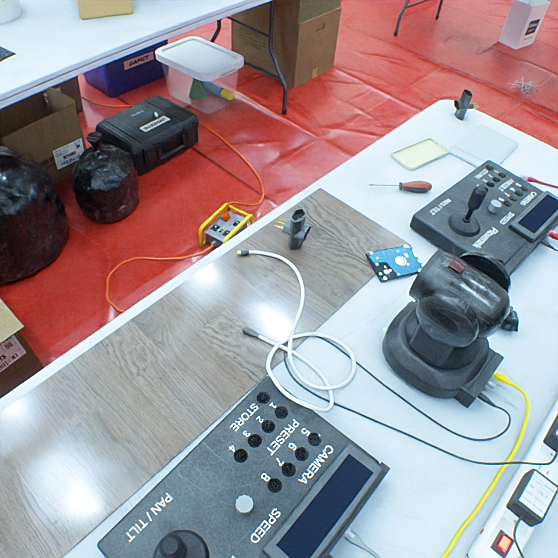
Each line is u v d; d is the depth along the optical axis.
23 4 1.682
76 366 0.732
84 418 0.678
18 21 1.577
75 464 0.634
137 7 1.691
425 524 0.612
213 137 2.411
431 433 0.698
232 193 2.134
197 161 2.273
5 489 0.604
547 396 0.747
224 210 1.880
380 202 1.034
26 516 0.584
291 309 0.830
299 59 2.672
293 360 0.768
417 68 3.089
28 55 1.408
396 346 0.737
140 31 1.550
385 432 0.696
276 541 0.543
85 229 1.939
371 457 0.629
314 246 0.932
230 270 0.880
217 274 0.872
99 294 1.728
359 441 0.685
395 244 0.949
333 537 0.550
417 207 1.032
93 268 1.806
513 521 0.597
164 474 0.637
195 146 2.352
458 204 0.983
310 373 0.754
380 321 0.828
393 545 0.594
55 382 0.711
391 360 0.745
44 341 1.583
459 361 0.693
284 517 0.573
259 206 2.088
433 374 0.704
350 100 2.740
